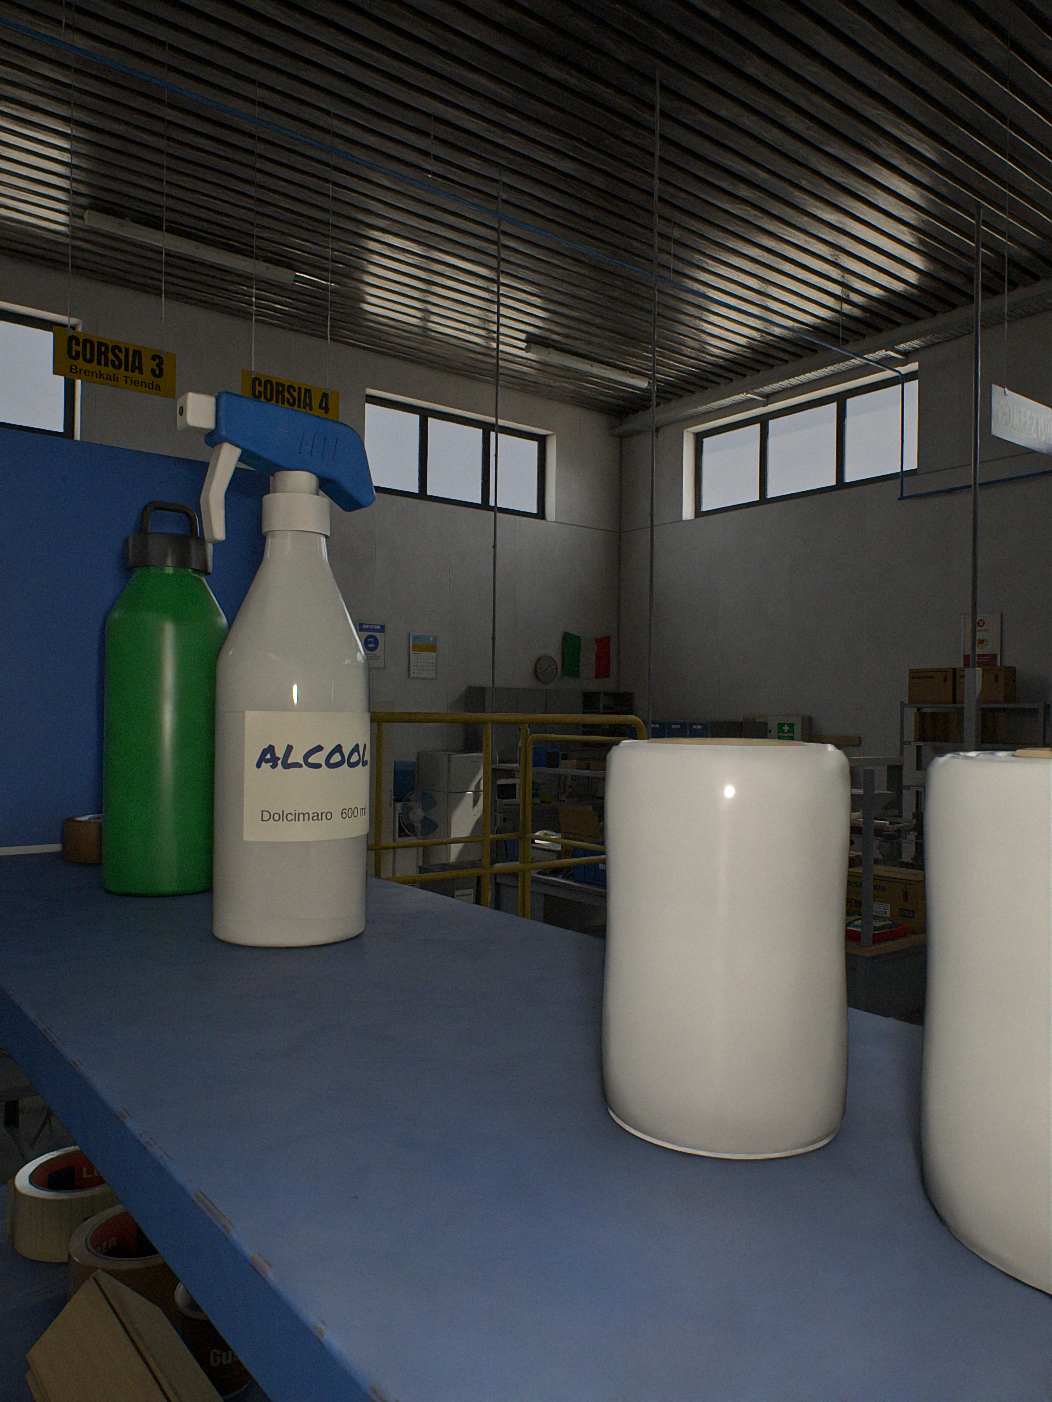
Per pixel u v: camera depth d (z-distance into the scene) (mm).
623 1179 239
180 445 8647
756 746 251
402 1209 223
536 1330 180
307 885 467
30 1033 359
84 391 8165
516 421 10882
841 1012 261
